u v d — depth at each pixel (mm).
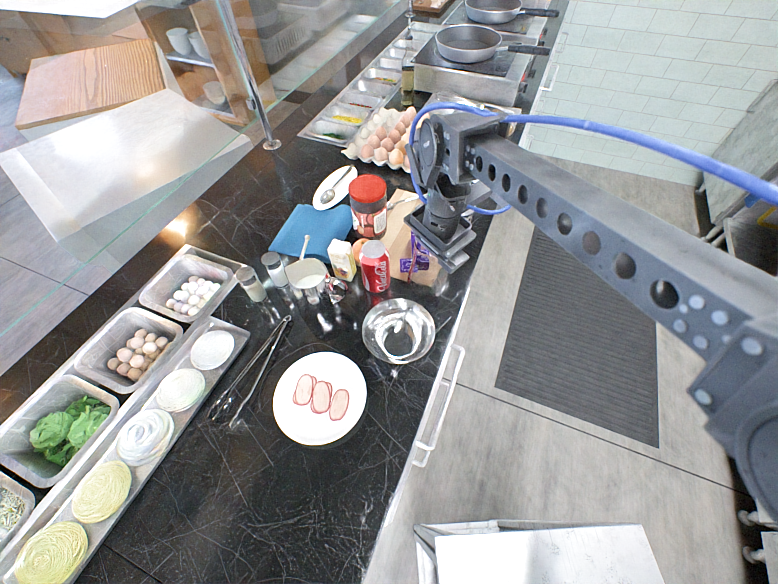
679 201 2220
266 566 486
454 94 1216
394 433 586
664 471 1335
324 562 487
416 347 667
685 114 2021
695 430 1419
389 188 959
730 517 1246
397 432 586
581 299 1795
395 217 886
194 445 580
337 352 674
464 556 496
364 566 484
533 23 1392
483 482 1325
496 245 2030
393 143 1012
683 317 163
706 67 1828
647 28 1799
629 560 490
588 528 512
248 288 704
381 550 1210
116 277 794
